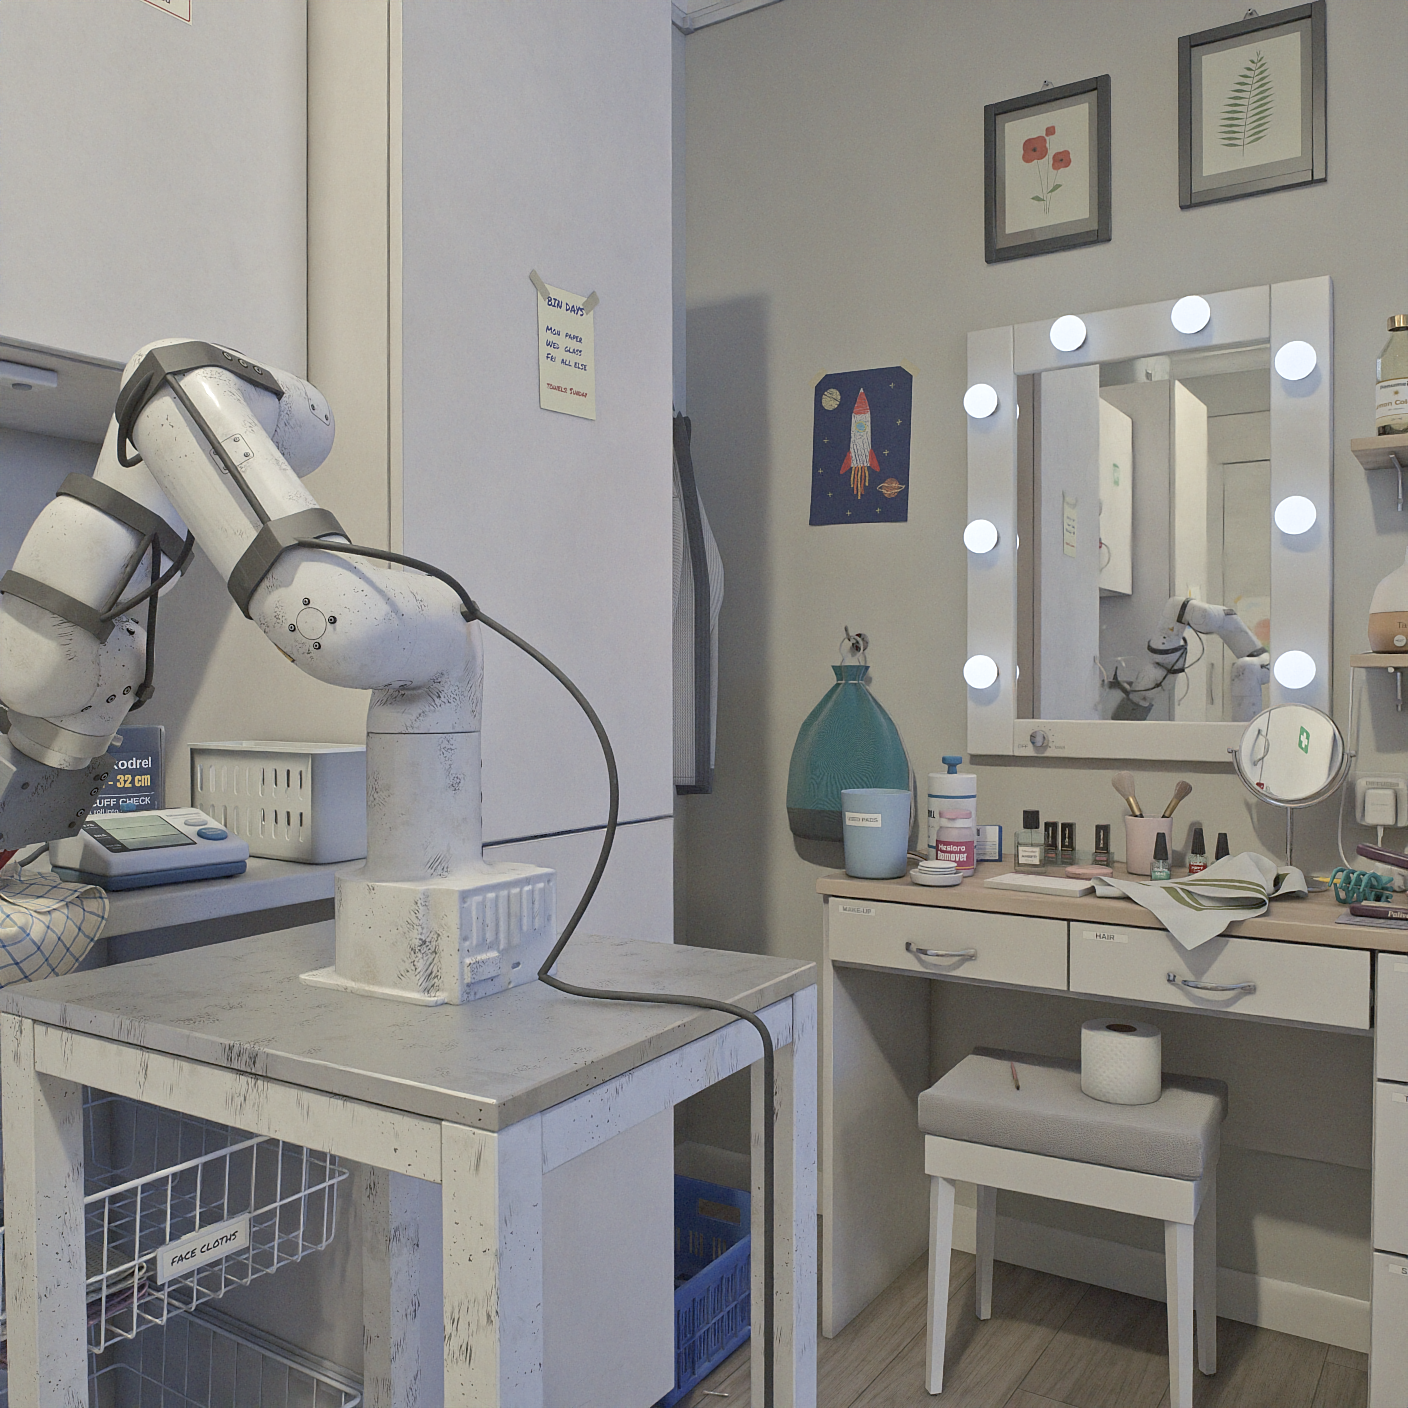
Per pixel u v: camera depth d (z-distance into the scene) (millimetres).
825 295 2507
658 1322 1715
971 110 2332
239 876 1177
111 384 1267
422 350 1335
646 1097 737
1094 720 2193
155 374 783
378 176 1323
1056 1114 1775
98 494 887
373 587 770
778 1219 908
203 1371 1493
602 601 1600
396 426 1316
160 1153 1534
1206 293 2108
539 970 833
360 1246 1335
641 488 1668
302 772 1383
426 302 1339
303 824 1384
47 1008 816
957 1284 2227
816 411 2520
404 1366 1126
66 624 885
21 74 1114
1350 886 1733
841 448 2490
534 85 1482
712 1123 2683
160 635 1548
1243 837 2088
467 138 1389
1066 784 2252
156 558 918
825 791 2400
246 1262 1257
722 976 883
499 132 1432
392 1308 1114
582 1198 1574
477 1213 625
